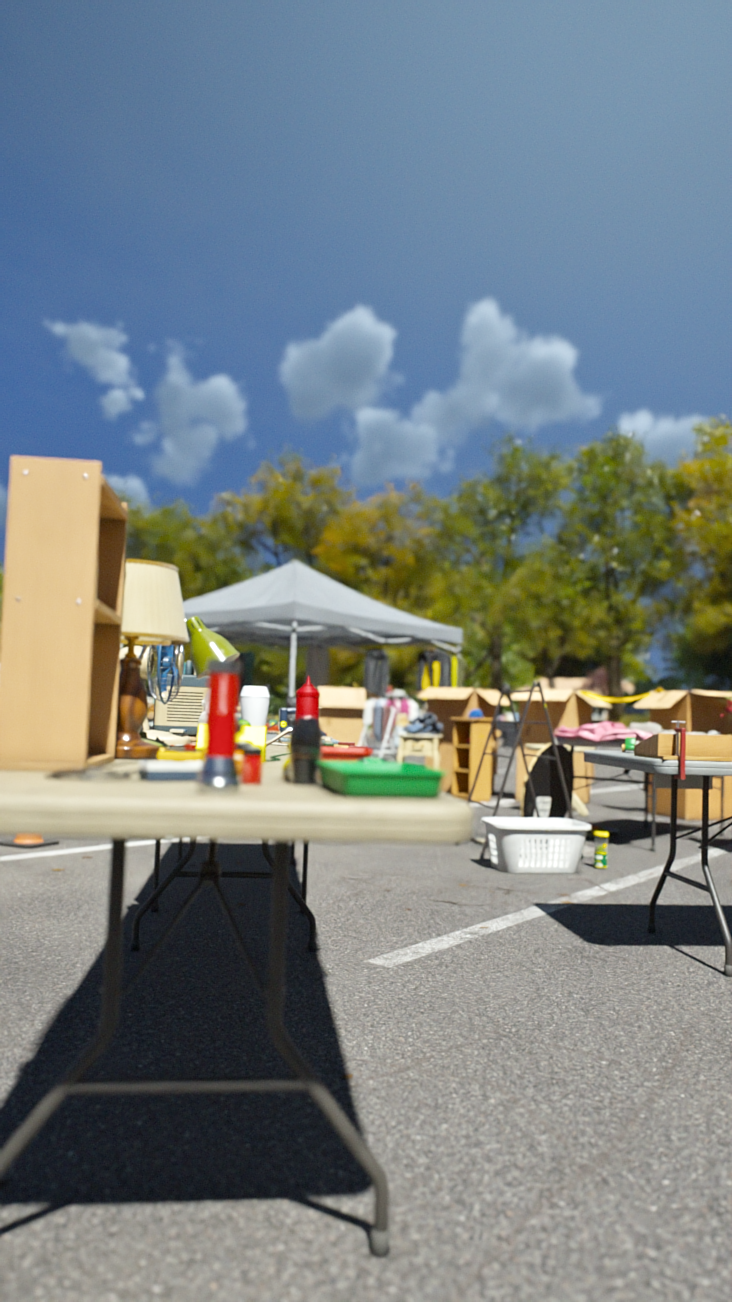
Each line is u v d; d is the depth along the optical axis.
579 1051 2.378
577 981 3.017
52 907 3.823
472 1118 1.958
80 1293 1.330
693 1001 2.845
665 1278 1.417
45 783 1.332
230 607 12.513
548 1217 1.579
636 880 4.999
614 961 3.287
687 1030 2.573
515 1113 1.990
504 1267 1.430
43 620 1.566
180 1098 2.004
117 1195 1.599
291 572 13.552
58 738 1.559
